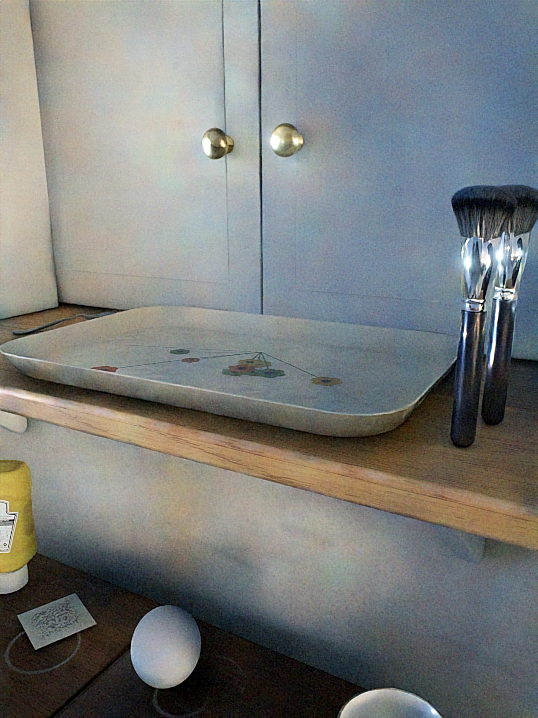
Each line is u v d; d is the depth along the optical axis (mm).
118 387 511
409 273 645
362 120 633
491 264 377
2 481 654
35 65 840
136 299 847
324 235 684
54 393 530
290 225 703
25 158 825
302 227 695
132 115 777
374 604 608
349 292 685
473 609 555
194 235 772
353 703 472
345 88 634
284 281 724
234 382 546
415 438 431
